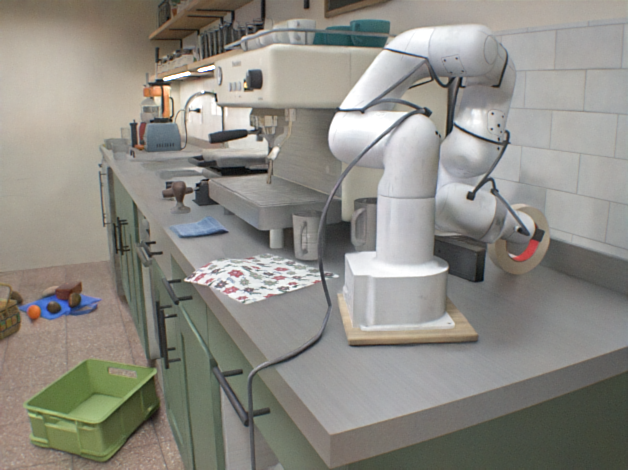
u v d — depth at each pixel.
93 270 4.021
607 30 0.869
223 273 0.971
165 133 3.293
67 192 4.044
